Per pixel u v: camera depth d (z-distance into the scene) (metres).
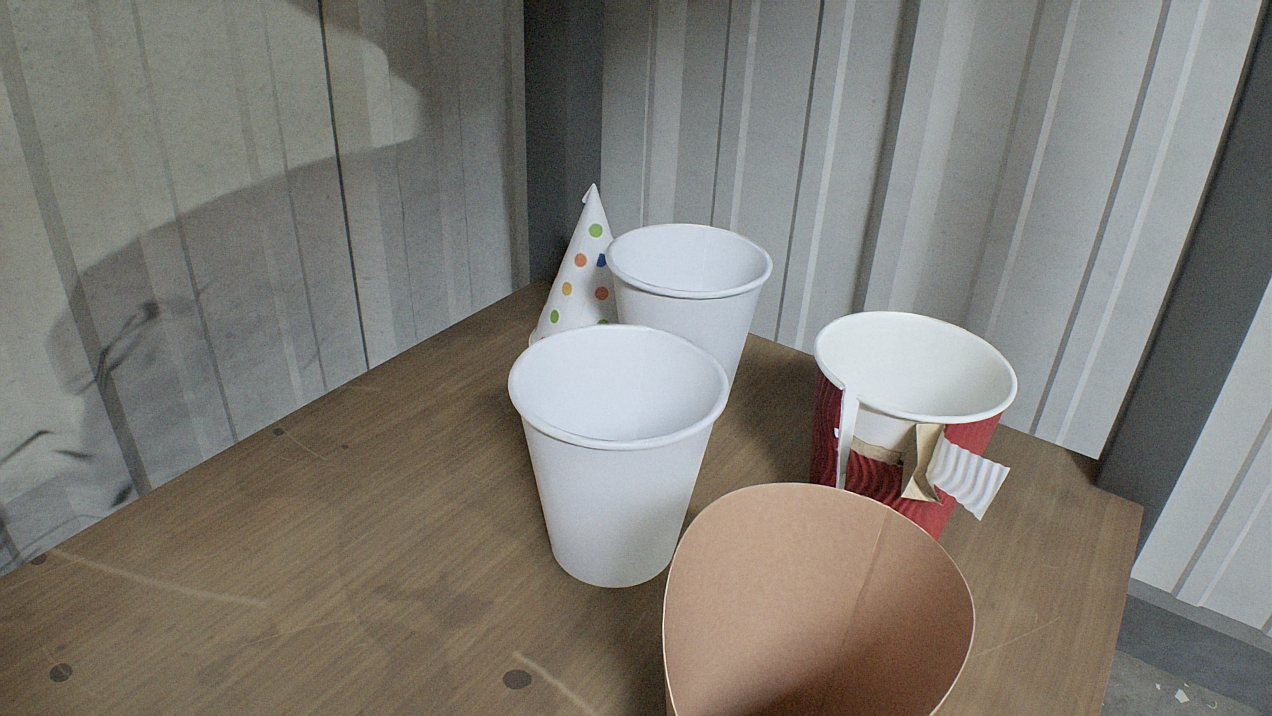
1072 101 0.497
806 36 0.587
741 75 0.628
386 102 0.511
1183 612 0.571
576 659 0.320
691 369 0.354
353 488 0.403
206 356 0.480
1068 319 0.558
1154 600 0.583
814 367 0.516
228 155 0.451
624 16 0.645
